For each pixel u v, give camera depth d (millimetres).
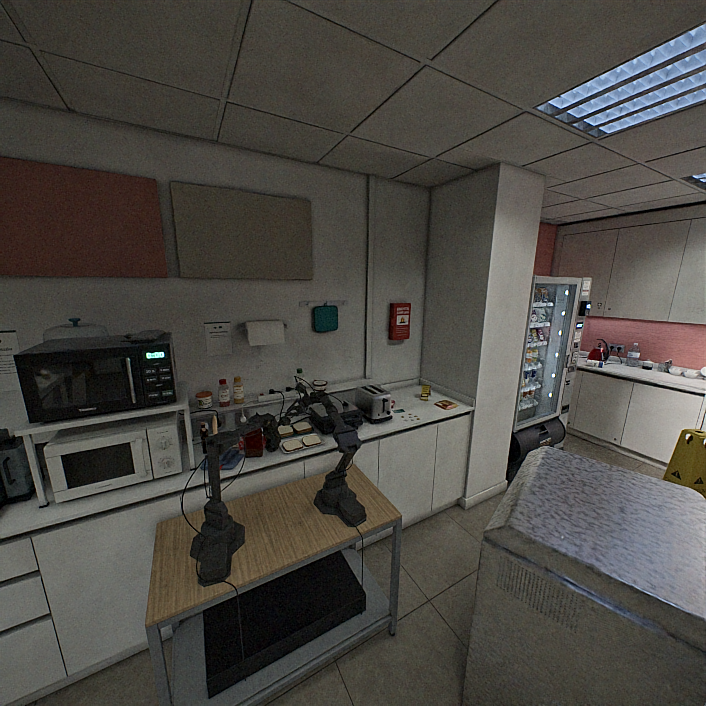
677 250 2949
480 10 879
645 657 826
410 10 872
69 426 1179
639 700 851
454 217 2277
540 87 1204
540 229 3709
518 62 1071
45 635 1247
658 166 1977
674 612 782
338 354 2344
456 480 2386
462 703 1266
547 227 3767
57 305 1516
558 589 945
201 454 1621
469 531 2241
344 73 1135
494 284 2116
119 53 1043
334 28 936
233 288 1892
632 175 2141
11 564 1148
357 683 1380
